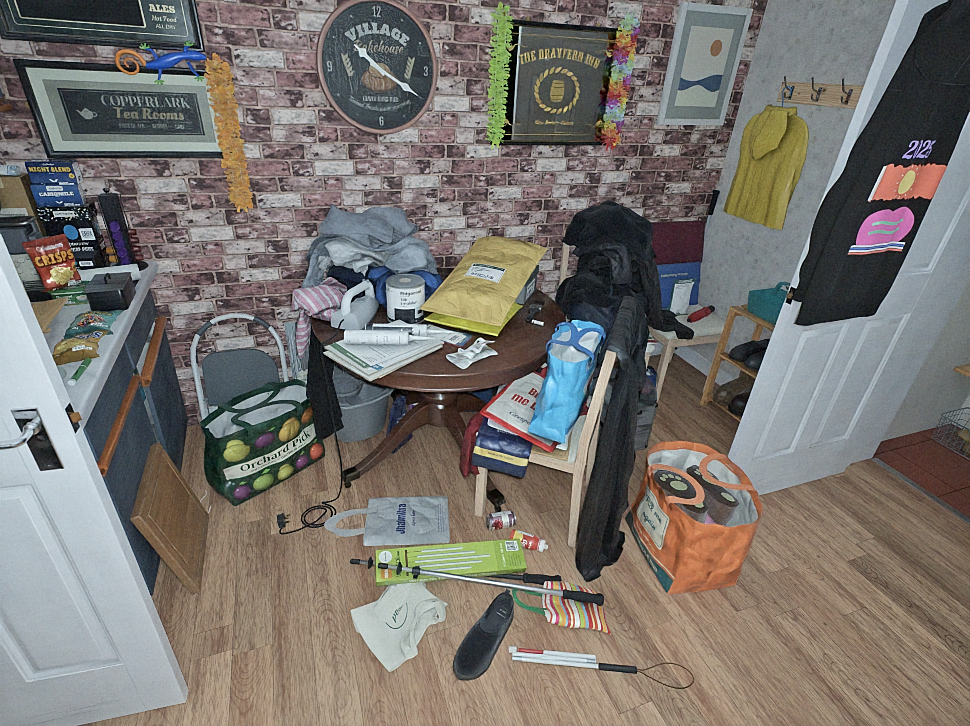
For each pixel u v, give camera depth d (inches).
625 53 94.35
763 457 87.48
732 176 114.95
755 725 60.16
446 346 74.23
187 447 96.97
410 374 67.51
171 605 69.48
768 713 61.36
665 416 113.25
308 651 64.95
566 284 106.25
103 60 72.45
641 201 113.89
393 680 62.41
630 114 103.26
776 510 90.16
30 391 38.00
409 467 95.05
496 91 90.52
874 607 74.50
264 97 80.84
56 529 44.33
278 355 101.77
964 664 67.94
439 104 90.07
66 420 39.69
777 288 100.58
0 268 33.73
